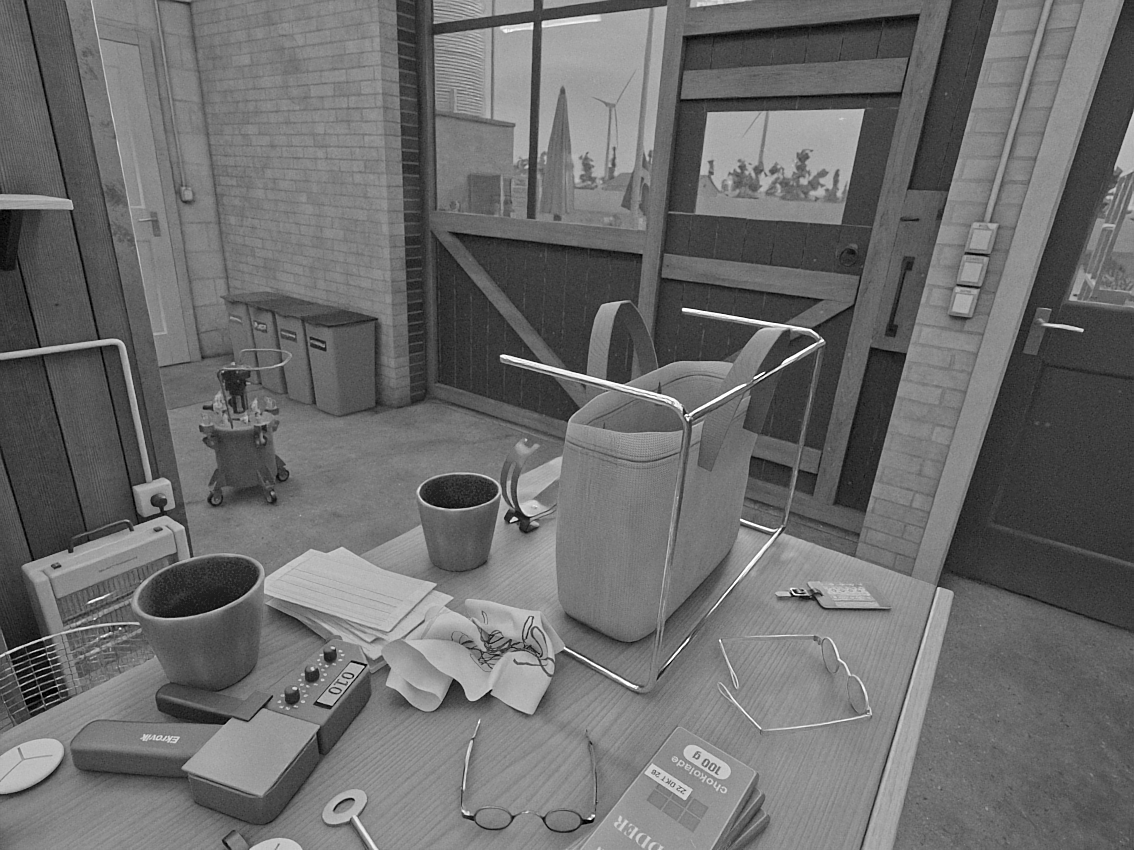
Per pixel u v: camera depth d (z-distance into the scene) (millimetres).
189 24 4264
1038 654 2126
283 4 3682
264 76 3963
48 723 549
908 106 2282
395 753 539
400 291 3846
